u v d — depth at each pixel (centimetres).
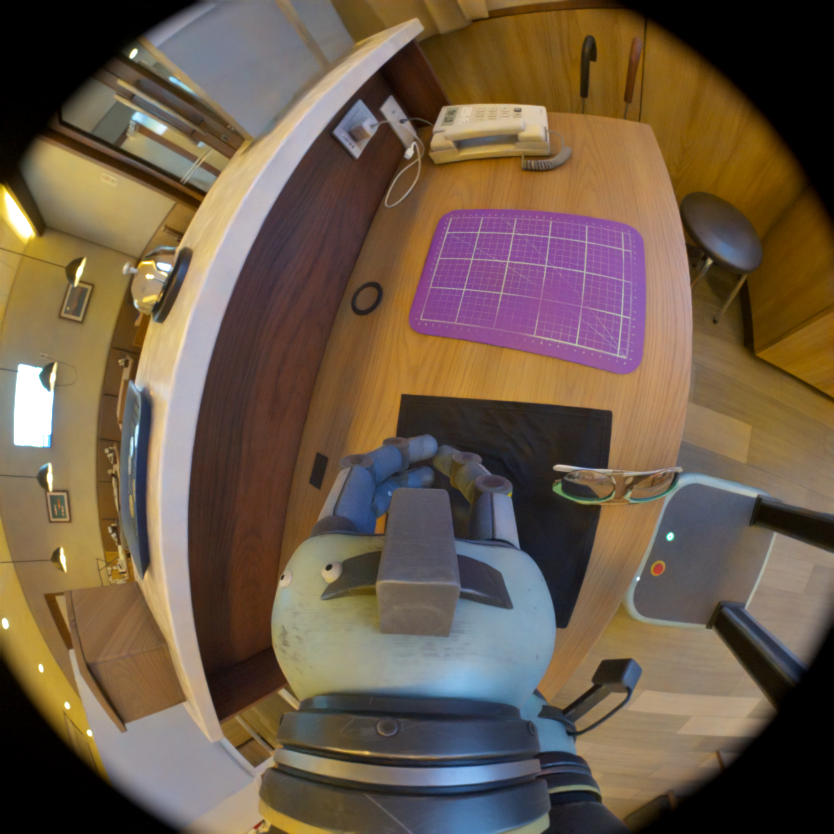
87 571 195.1
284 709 151.6
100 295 182.3
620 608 73.0
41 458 142.6
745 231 27.5
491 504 12.1
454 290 34.4
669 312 22.0
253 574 40.3
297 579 6.7
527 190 30.5
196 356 17.1
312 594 6.2
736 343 58.2
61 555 131.4
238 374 31.8
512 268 31.0
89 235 127.7
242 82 11.6
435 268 35.9
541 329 29.1
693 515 49.2
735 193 27.1
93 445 216.1
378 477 14.4
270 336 34.5
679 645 55.0
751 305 47.4
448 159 35.8
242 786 41.6
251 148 19.5
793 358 32.4
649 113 25.3
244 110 14.5
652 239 22.4
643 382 23.6
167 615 17.0
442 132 32.5
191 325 16.0
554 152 28.4
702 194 33.8
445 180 37.0
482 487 13.6
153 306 17.8
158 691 15.9
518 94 40.5
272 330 34.5
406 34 14.8
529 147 28.1
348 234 39.8
